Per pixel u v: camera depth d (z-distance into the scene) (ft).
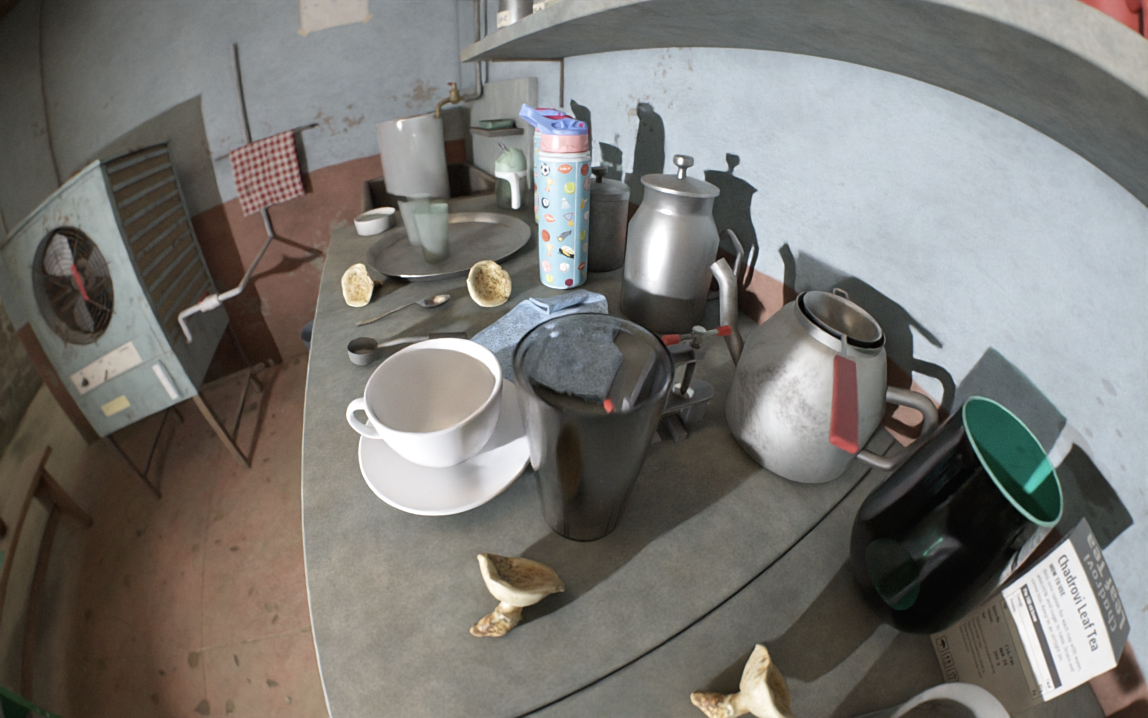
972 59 0.283
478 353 1.032
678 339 0.924
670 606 0.752
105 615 1.890
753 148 1.314
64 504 2.213
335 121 4.124
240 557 3.151
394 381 1.007
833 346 0.801
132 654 1.759
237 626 2.558
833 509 0.918
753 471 1.026
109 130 1.983
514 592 0.628
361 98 4.107
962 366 0.803
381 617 0.705
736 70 1.200
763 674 0.498
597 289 1.800
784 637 0.667
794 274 1.366
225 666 2.194
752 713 0.550
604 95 2.034
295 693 2.238
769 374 0.920
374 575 0.780
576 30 1.178
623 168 2.153
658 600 0.765
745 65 1.151
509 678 0.634
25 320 1.941
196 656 2.137
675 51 1.421
